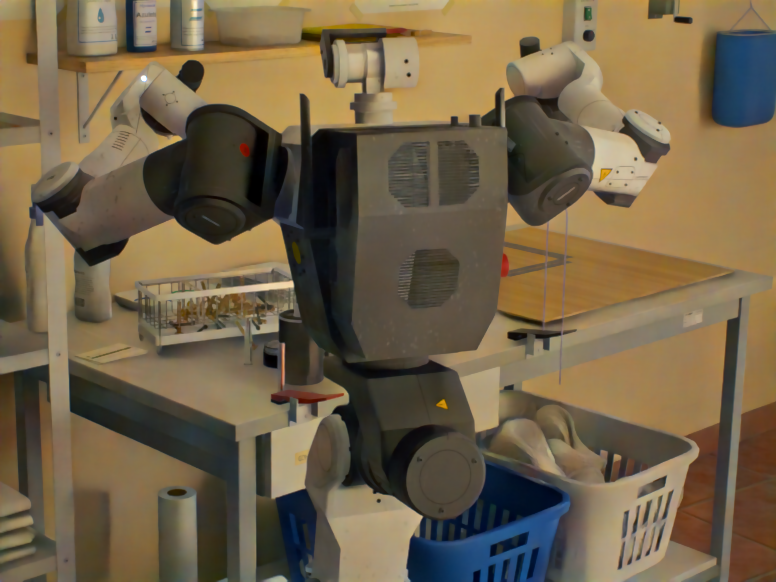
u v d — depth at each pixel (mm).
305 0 3327
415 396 1981
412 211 1880
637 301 3169
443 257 2027
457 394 1999
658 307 3125
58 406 2528
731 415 3459
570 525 3311
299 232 1994
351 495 2173
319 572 2273
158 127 2359
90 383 2747
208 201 1900
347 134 1875
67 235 2133
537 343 2863
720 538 3535
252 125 1983
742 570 3961
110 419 2805
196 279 2853
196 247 3249
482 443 3743
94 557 3217
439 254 1916
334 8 3389
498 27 3767
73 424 3117
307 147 1915
